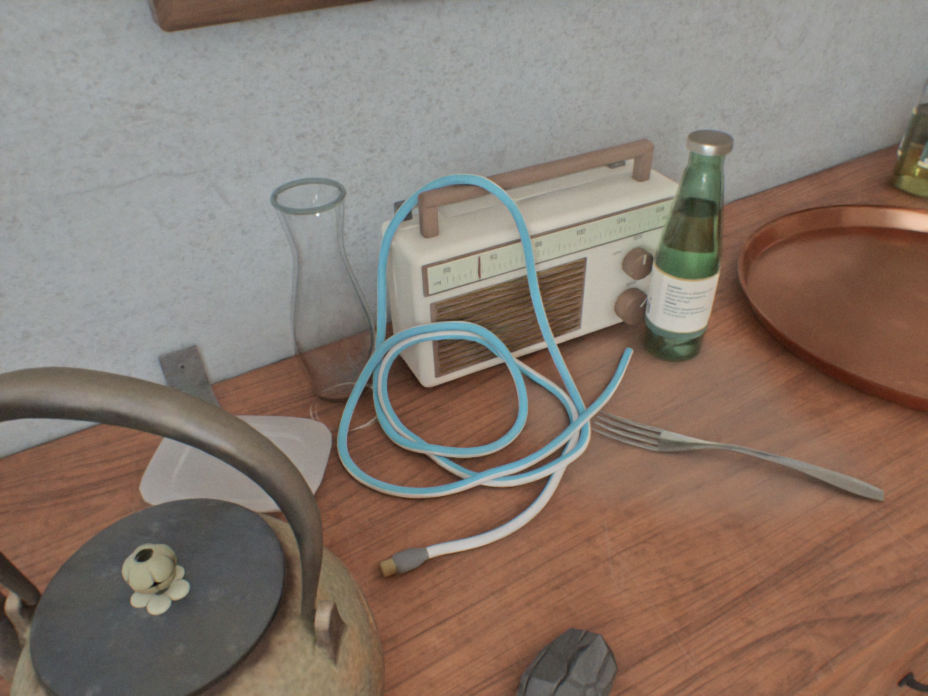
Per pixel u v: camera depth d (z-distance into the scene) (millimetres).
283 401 574
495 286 540
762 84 760
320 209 568
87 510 490
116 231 495
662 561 448
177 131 482
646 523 471
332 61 511
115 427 554
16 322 493
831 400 560
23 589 299
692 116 731
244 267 560
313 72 508
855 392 567
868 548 452
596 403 545
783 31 734
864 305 657
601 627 414
